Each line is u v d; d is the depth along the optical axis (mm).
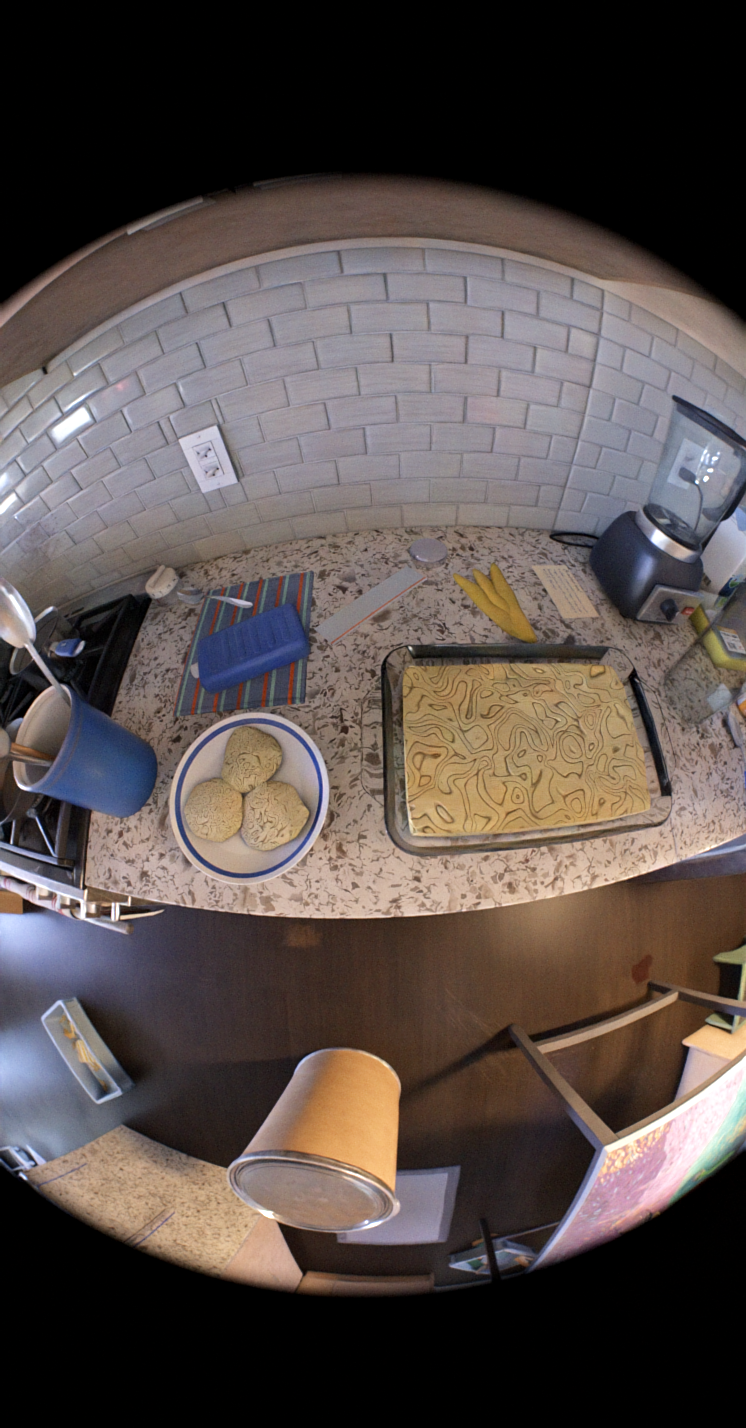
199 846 359
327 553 550
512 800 314
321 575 527
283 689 438
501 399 311
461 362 262
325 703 428
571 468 400
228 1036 939
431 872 335
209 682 419
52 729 322
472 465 430
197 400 292
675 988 654
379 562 526
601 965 908
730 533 320
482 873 328
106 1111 647
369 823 363
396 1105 662
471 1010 927
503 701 357
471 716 353
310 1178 278
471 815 310
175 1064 864
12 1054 670
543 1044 677
